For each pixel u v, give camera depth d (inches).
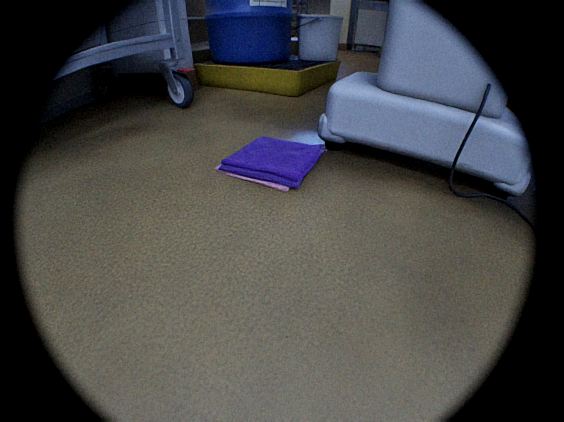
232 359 8.18
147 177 17.50
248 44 34.35
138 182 16.98
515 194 14.29
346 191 16.17
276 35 34.84
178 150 20.98
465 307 9.52
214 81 39.98
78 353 7.87
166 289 10.31
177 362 8.02
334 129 18.74
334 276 10.93
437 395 6.99
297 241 12.59
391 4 12.34
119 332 8.71
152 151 20.94
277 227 13.41
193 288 10.39
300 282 10.68
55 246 12.04
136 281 10.57
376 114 16.41
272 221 13.79
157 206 14.81
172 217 14.01
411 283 10.59
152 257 11.68
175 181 17.03
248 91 38.00
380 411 6.83
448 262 11.47
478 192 16.45
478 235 12.94
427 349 8.29
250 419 6.76
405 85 14.54
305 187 16.51
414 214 14.37
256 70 34.74
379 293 10.23
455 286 10.37
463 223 13.75
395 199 15.53
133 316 9.27
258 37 33.89
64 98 33.52
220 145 21.70
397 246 12.34
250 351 8.41
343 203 15.14
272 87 35.52
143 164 19.09
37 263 11.03
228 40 34.32
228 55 35.95
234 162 16.95
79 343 8.18
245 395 7.30
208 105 31.89
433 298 9.95
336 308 9.72
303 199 15.44
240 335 8.86
